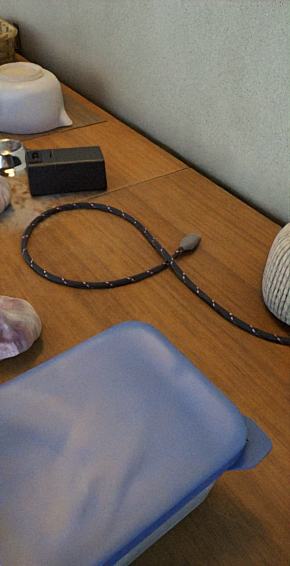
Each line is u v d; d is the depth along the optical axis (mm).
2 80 640
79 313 397
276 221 541
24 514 201
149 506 203
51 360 263
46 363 261
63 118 686
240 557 256
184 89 595
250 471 294
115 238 483
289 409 331
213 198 551
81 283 419
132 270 444
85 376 258
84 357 268
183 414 241
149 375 260
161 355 271
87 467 218
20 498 206
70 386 252
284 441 311
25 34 958
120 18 657
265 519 272
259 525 270
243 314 403
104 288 423
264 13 453
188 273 443
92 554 188
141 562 253
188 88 588
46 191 535
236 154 557
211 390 251
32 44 946
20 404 243
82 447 225
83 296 413
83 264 448
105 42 712
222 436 232
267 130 503
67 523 198
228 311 398
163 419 239
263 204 549
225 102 541
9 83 633
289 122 474
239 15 479
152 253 465
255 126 515
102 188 551
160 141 683
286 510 277
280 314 388
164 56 605
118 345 276
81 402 245
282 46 449
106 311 400
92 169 531
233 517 273
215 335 383
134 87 690
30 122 656
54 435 230
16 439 227
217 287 429
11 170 579
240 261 460
